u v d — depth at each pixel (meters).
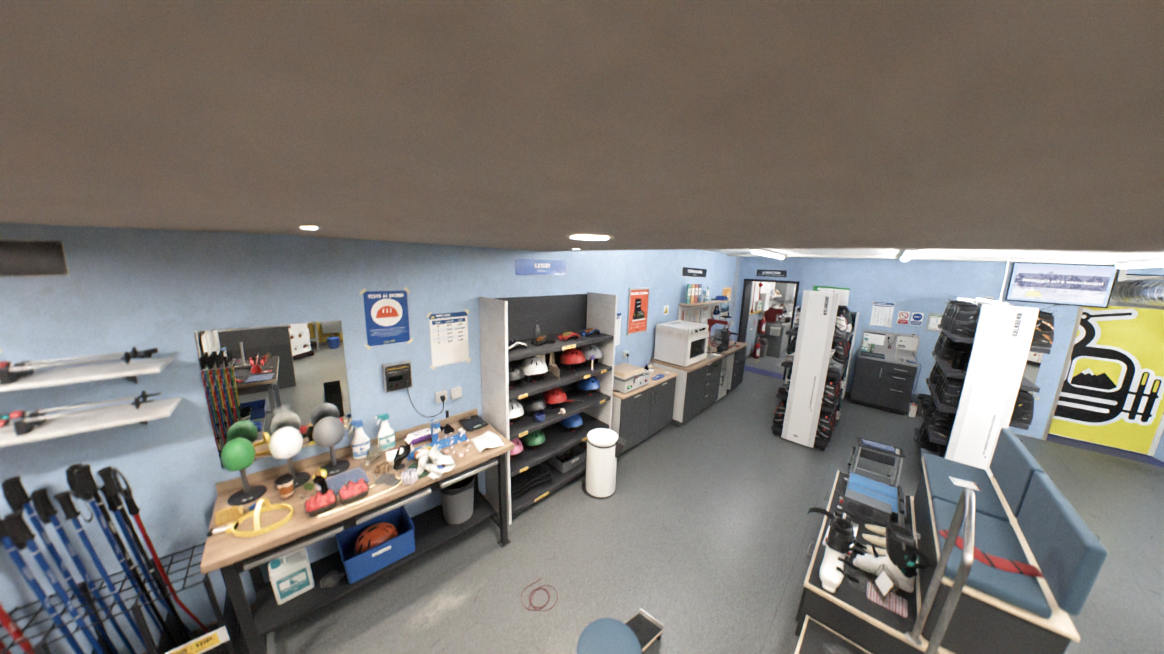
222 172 0.455
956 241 0.933
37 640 1.124
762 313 8.417
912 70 0.186
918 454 3.482
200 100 0.240
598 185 0.526
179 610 1.464
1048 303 3.853
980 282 4.385
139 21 0.149
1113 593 1.843
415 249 2.177
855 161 0.353
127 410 1.245
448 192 0.606
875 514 2.141
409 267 2.166
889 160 0.340
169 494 1.424
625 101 0.254
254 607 1.715
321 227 1.265
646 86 0.231
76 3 0.133
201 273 1.441
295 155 0.389
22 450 1.070
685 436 4.152
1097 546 1.004
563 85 0.234
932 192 0.446
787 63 0.194
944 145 0.288
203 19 0.153
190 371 1.451
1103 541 2.272
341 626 1.706
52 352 1.111
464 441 2.274
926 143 0.288
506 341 2.335
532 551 2.347
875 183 0.428
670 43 0.183
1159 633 1.593
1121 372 3.622
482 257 2.549
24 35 0.151
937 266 4.720
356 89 0.238
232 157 0.388
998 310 2.659
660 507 2.862
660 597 2.022
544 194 0.606
